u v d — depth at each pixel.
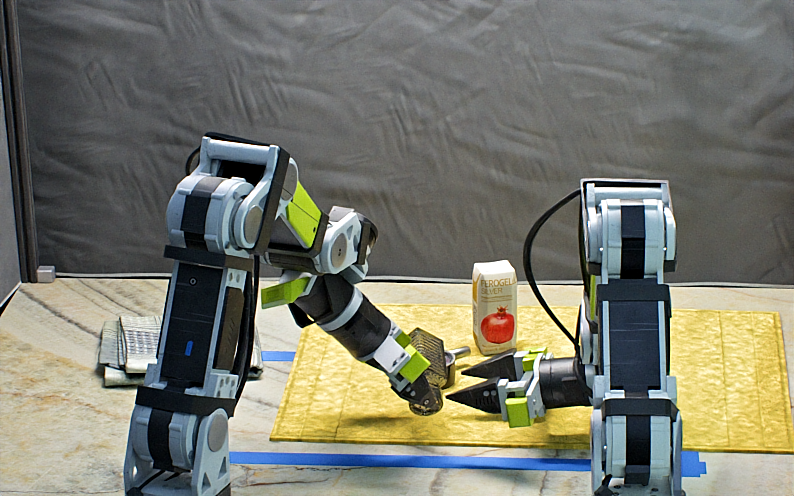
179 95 2.793
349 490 2.340
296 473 2.378
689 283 2.828
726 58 2.715
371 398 2.534
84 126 2.816
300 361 2.631
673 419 2.051
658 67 2.720
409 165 2.805
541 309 2.758
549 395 2.386
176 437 2.072
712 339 2.666
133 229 2.869
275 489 2.346
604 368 2.094
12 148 2.808
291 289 2.303
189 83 2.785
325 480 2.362
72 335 2.723
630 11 2.700
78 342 2.704
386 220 2.837
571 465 2.382
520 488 2.337
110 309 2.795
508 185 2.794
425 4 2.721
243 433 2.468
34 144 2.837
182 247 2.095
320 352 2.653
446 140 2.784
